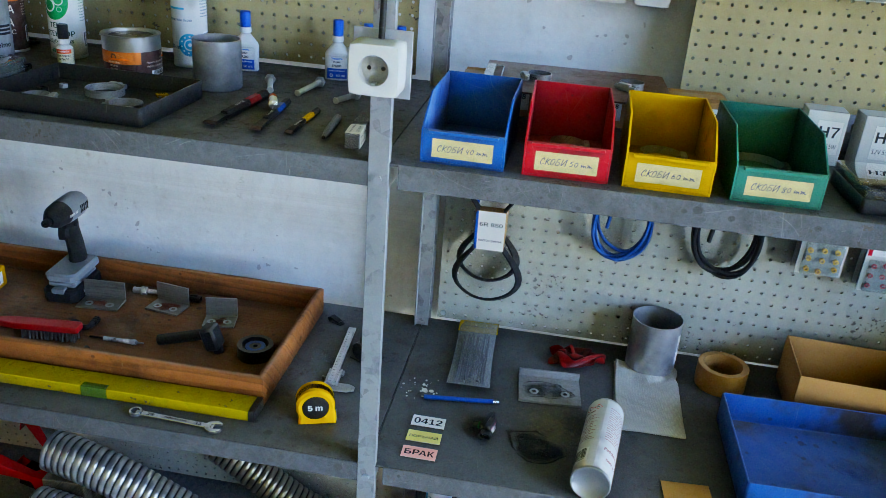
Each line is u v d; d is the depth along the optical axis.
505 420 1.519
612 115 1.172
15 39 1.582
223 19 1.643
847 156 1.325
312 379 1.594
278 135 1.239
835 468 1.455
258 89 1.475
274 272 1.953
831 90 1.511
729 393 1.546
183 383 1.513
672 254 1.687
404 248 1.872
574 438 1.485
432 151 1.167
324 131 1.243
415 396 1.567
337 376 1.596
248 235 1.924
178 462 2.131
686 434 1.520
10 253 1.896
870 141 1.279
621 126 1.411
